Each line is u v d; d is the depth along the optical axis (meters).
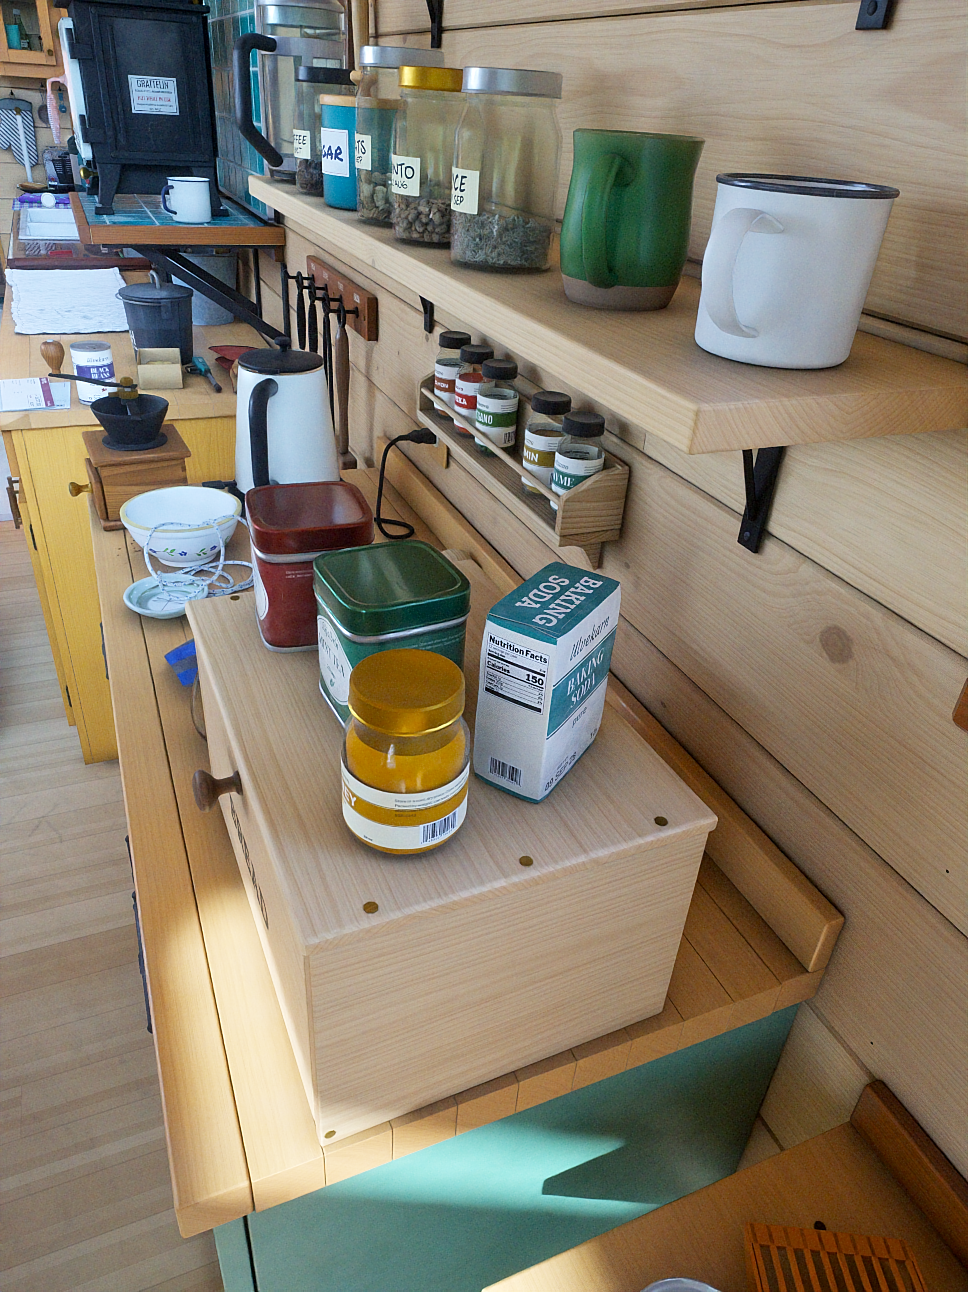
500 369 0.949
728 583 0.721
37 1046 1.544
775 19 0.582
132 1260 1.275
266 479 1.216
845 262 0.426
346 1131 0.542
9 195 4.666
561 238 0.565
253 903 0.659
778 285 0.432
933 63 0.485
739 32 0.614
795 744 0.677
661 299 0.564
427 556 0.592
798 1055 0.733
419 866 0.485
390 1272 0.670
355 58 1.262
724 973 0.668
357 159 0.819
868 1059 0.657
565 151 0.844
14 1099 1.463
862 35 0.524
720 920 0.712
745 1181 0.622
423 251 0.720
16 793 2.077
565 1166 0.696
